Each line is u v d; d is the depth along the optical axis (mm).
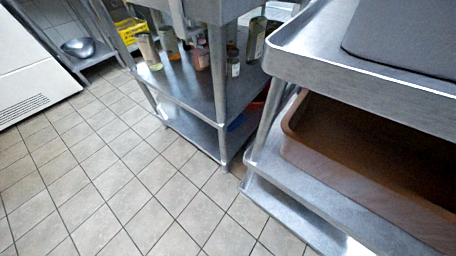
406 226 303
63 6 1464
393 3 138
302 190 378
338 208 352
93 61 1448
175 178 920
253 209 802
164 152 1032
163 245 723
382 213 321
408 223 293
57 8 1441
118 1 1763
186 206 823
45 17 1412
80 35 1651
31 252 726
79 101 1393
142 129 1163
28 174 972
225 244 717
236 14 250
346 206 353
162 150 1043
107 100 1387
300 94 388
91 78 1617
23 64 1089
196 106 576
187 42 814
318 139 463
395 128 429
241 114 958
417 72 165
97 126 1199
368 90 134
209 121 542
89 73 1679
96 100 1393
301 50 203
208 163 971
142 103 1344
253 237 729
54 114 1301
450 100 108
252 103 904
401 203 266
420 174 388
